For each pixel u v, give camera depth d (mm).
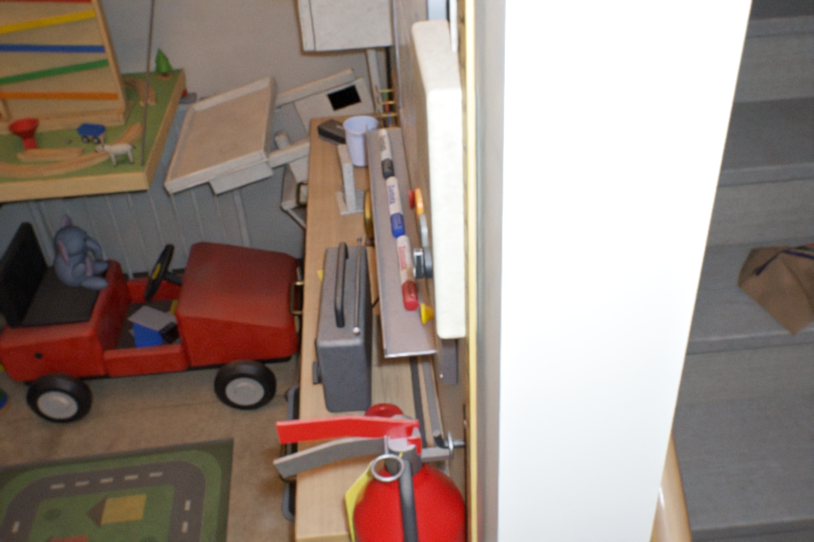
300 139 2498
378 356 1271
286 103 2432
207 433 2424
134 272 2925
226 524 2154
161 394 2565
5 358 2395
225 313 2390
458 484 952
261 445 2375
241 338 2421
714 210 1675
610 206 435
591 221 439
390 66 2041
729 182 1608
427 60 524
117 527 2165
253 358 2468
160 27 2435
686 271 464
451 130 499
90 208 2764
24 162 2070
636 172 424
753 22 1692
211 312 2380
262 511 2188
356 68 2555
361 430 727
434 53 532
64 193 1997
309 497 1062
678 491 766
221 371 2398
